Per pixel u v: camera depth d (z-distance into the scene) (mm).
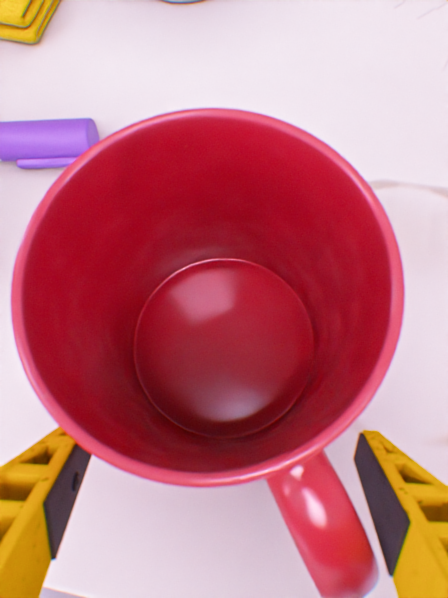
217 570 156
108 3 237
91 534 161
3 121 217
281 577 154
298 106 211
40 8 226
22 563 70
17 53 230
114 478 166
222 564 156
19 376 180
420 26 222
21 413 175
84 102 218
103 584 156
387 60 216
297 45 222
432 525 77
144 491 165
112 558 158
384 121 206
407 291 182
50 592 907
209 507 162
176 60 223
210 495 163
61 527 86
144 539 160
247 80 217
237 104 213
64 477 87
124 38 229
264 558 156
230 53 222
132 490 165
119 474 167
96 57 226
